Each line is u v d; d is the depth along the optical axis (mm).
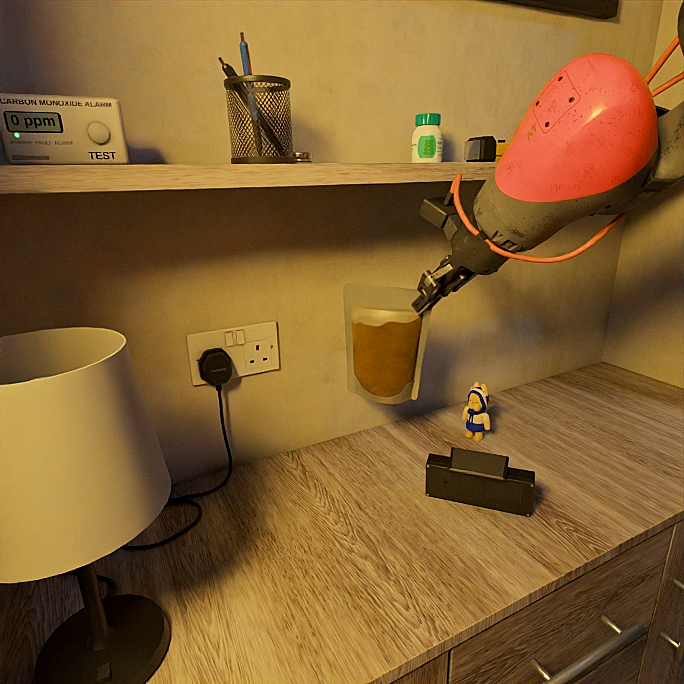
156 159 649
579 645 665
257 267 757
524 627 582
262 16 661
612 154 456
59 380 347
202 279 722
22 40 553
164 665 489
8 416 335
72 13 567
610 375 1153
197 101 653
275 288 781
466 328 1003
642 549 673
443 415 979
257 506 720
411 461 824
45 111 499
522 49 873
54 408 347
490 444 871
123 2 586
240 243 734
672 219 1053
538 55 893
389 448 865
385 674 476
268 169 544
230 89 610
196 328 739
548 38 893
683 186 1024
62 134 510
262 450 856
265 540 652
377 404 949
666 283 1086
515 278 1029
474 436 884
